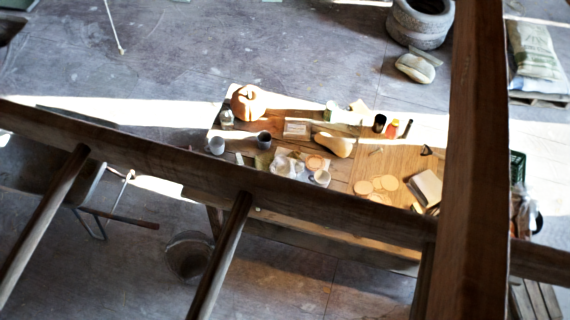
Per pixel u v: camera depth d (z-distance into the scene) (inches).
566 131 141.88
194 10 169.60
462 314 14.21
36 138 29.56
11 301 105.30
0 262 110.83
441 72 154.69
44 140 29.39
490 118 19.01
